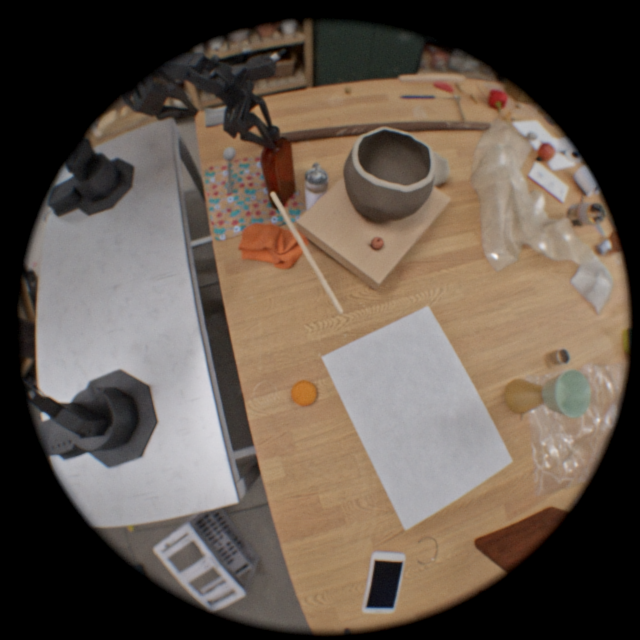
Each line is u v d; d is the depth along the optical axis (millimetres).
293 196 732
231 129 447
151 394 561
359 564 509
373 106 847
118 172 697
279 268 679
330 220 608
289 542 519
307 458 565
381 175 616
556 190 773
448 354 629
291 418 586
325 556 513
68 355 578
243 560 1150
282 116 824
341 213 614
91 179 618
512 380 611
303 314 648
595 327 656
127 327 599
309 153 781
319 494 547
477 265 693
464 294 671
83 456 519
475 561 508
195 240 1594
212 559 899
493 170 606
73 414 388
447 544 520
